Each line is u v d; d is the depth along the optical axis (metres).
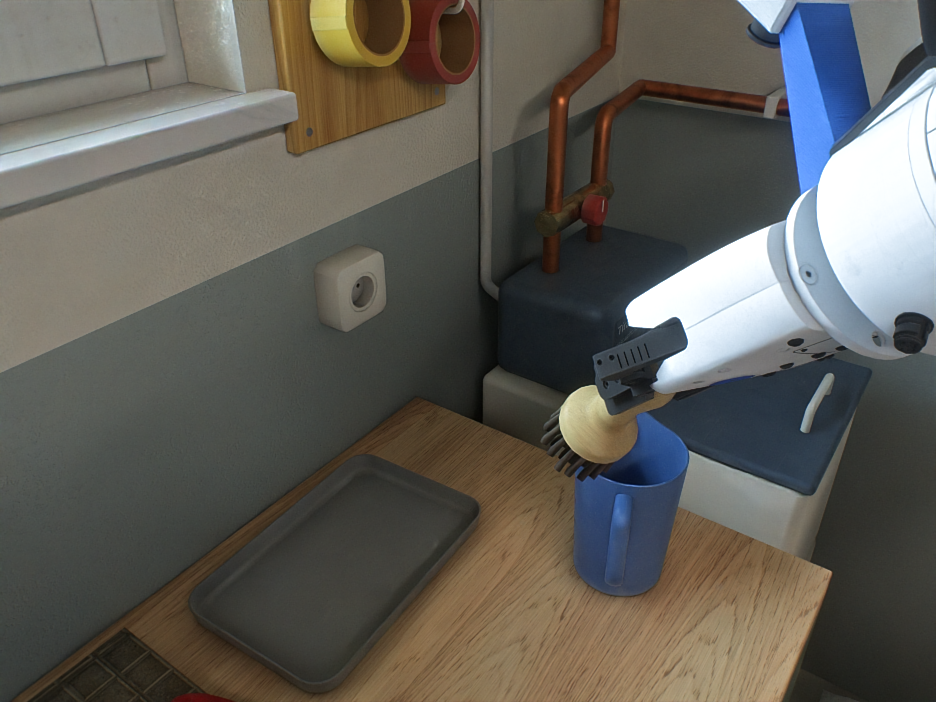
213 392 0.839
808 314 0.288
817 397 1.058
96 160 0.612
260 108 0.728
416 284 1.089
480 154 1.110
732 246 0.308
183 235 0.747
